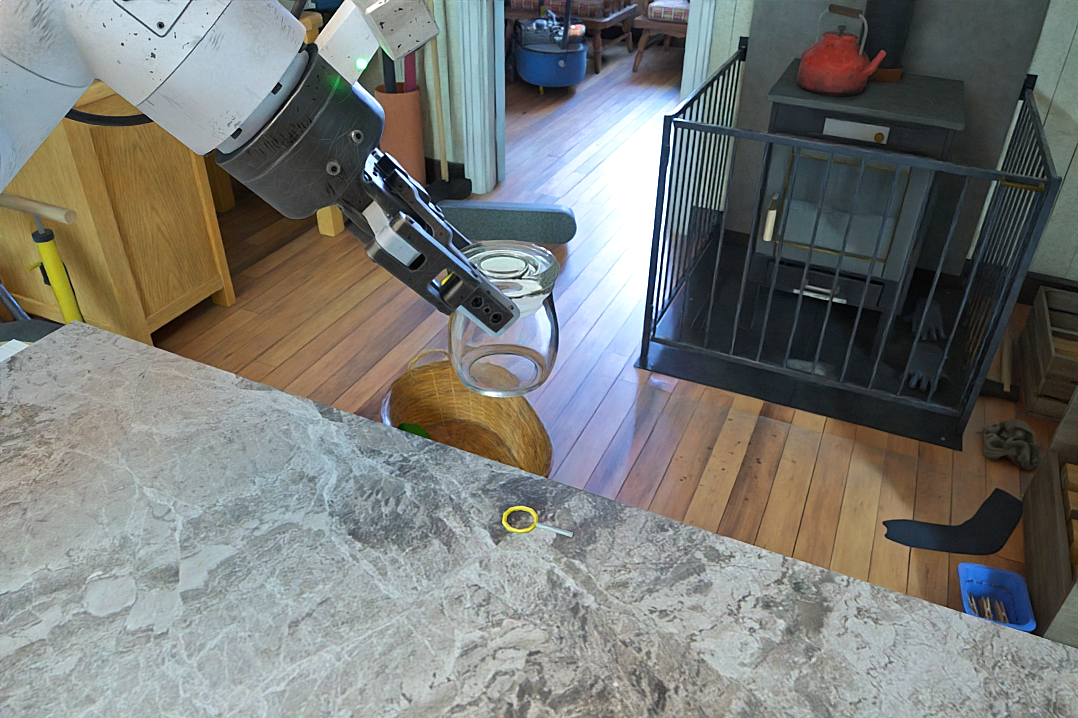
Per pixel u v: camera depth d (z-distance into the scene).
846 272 2.235
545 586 0.530
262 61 0.336
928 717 0.452
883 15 2.097
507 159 3.679
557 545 0.560
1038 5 2.186
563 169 3.584
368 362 2.303
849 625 0.506
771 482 1.911
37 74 0.314
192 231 2.340
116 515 0.575
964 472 1.947
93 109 1.923
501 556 0.551
